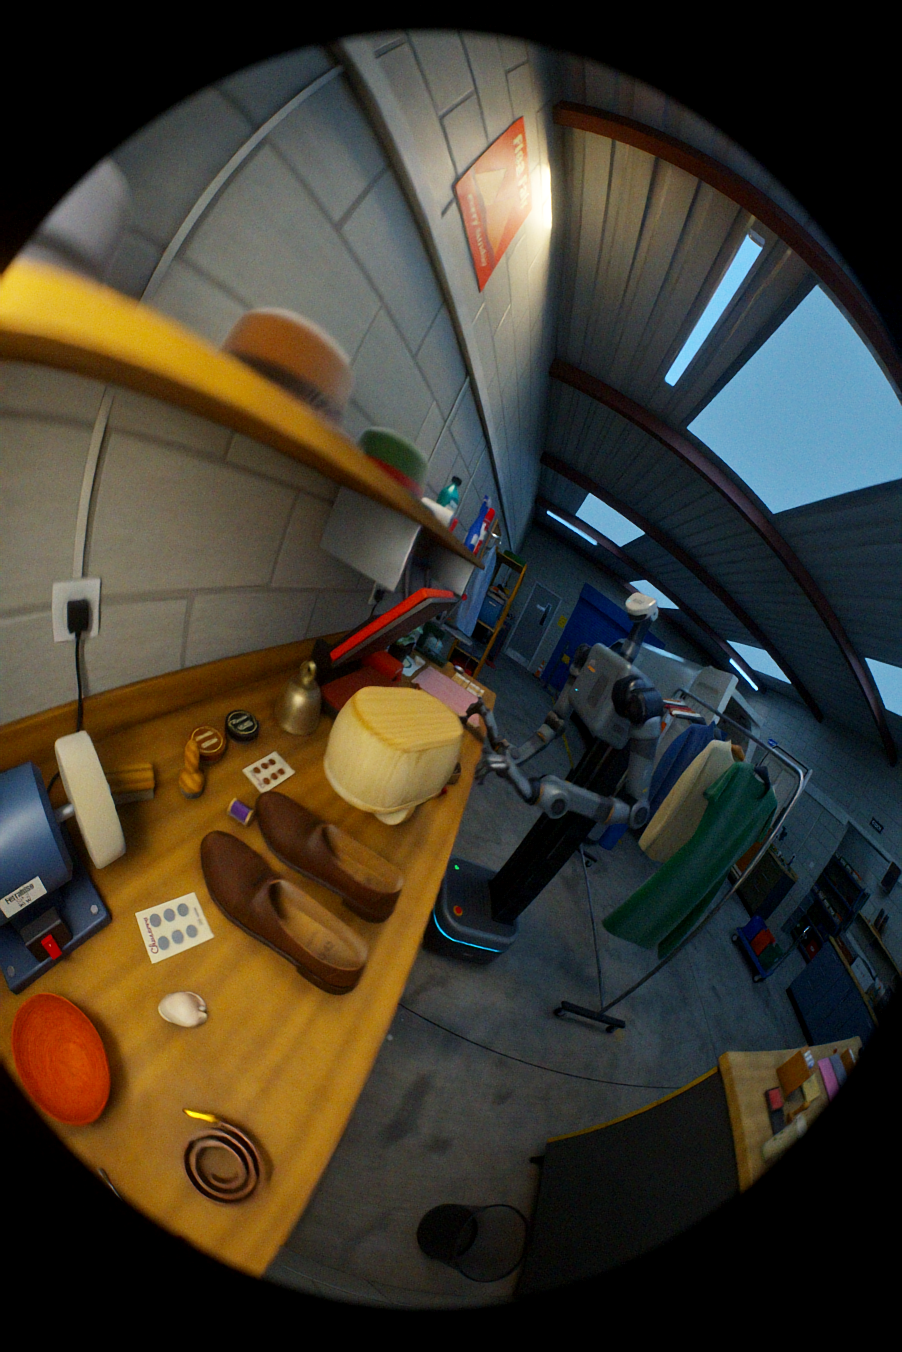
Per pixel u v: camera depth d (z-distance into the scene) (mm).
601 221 644
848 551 851
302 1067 207
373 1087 635
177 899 283
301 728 705
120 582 333
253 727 609
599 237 747
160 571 402
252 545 586
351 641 787
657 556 4452
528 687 6985
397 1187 322
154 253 113
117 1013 125
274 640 811
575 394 2344
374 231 337
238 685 710
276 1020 240
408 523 719
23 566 162
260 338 209
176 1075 120
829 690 2171
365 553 764
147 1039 129
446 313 684
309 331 230
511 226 577
